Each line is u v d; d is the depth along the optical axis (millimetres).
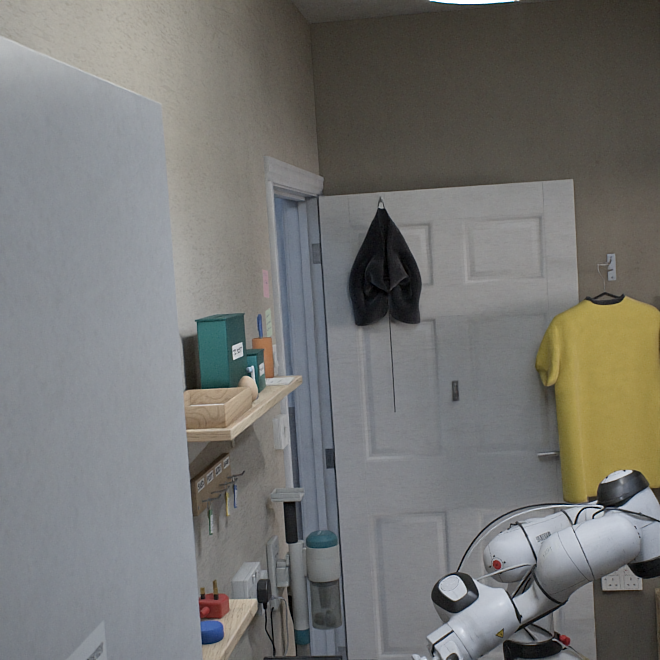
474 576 4163
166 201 1081
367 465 4168
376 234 4017
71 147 836
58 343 790
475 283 4075
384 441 4156
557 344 3885
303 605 2926
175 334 1087
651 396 4053
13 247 724
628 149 4081
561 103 4098
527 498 4119
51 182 794
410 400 4134
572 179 4010
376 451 4165
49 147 794
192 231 2335
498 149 4142
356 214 4096
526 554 2371
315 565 2889
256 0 3175
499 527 4140
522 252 4050
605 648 4243
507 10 4097
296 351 4211
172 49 2257
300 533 4365
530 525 2411
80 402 826
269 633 2889
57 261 797
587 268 4135
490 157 4148
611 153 4090
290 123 3642
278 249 4291
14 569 700
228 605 1737
